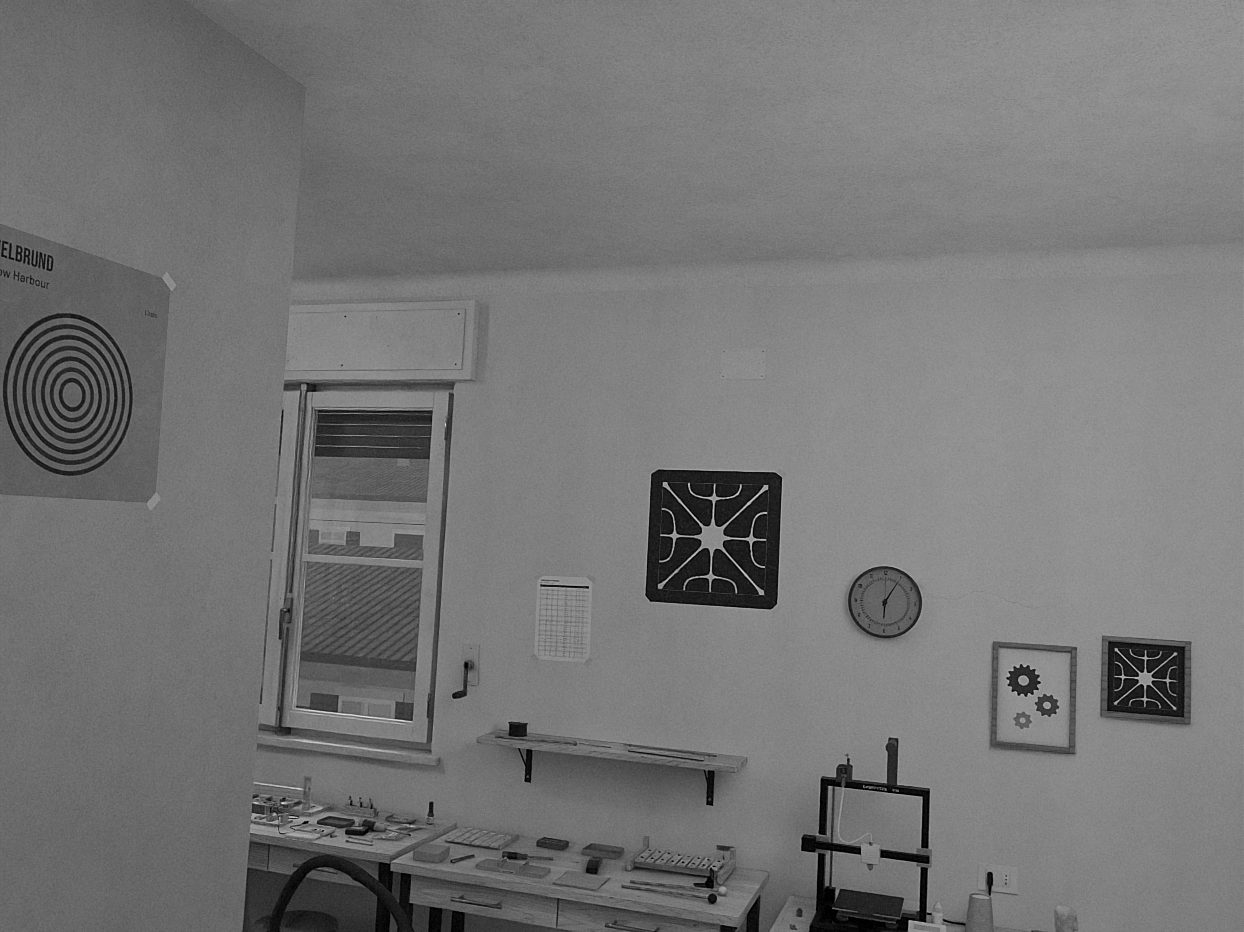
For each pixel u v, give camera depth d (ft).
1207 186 8.973
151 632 6.562
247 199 7.319
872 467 11.547
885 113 7.849
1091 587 10.764
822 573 11.615
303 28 6.994
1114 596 10.691
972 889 10.864
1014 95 7.443
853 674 11.419
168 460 6.664
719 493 12.051
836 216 10.245
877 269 11.673
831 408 11.742
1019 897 10.721
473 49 7.168
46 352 5.770
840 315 11.801
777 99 7.705
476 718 12.743
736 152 8.754
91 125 6.027
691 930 10.042
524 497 12.800
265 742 13.495
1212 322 10.631
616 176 9.459
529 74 7.504
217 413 7.083
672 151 8.804
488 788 12.616
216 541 7.104
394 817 12.678
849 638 11.465
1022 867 10.737
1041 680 10.791
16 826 5.665
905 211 9.998
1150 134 7.981
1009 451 11.123
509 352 13.031
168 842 6.745
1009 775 10.849
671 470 12.251
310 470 13.936
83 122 5.973
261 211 7.464
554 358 12.836
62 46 5.825
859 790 11.295
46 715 5.831
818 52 6.961
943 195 9.516
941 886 10.959
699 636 11.981
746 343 12.108
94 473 6.104
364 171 9.663
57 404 5.848
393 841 11.703
